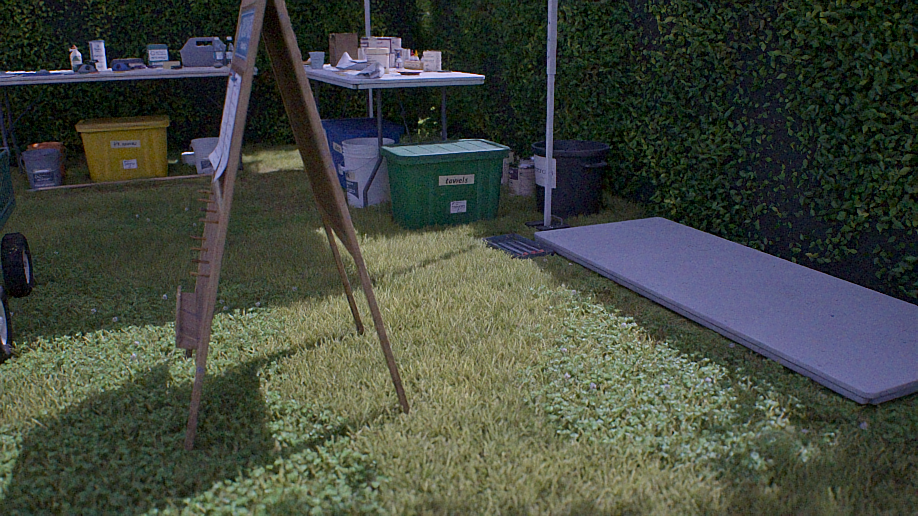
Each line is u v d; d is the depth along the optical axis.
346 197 4.565
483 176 3.805
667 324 2.495
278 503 1.585
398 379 1.928
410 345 2.326
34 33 5.486
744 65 3.350
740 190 3.474
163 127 5.122
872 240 2.851
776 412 1.961
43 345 2.319
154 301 2.794
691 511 1.523
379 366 2.171
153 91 5.970
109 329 2.473
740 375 2.120
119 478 1.670
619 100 4.241
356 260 1.802
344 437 1.870
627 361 2.253
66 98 5.726
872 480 1.681
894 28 2.590
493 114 5.780
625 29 4.123
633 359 2.226
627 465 1.687
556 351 2.307
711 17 3.465
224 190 1.678
